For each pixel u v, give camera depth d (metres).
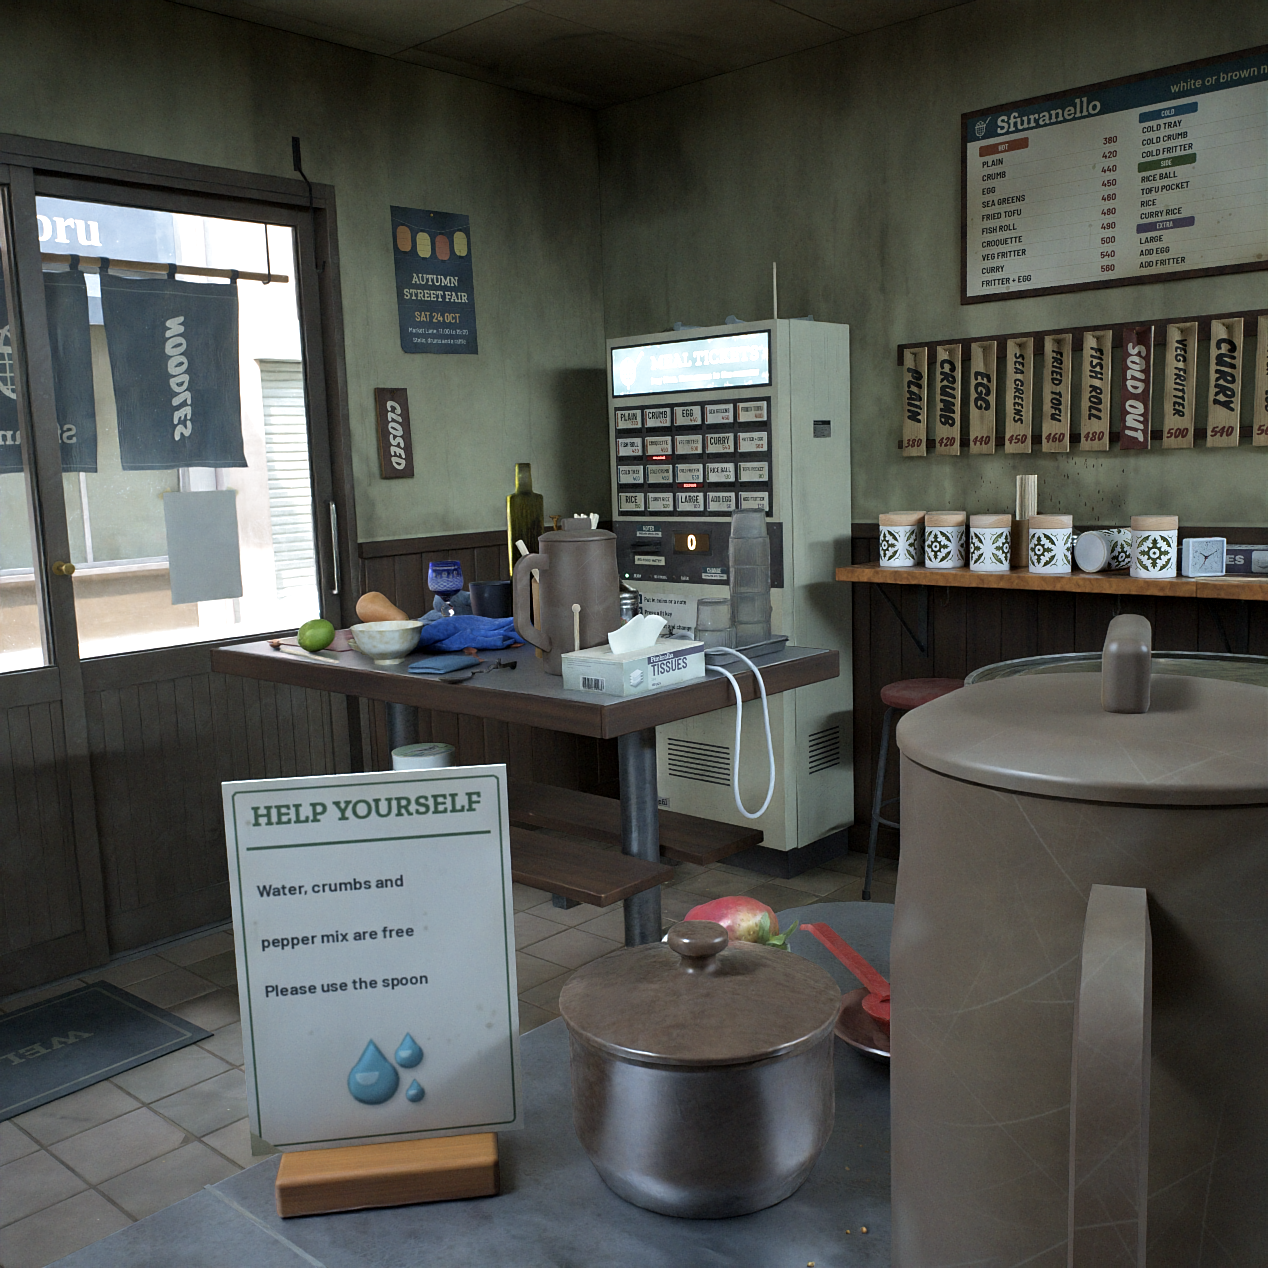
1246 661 1.905
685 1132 0.451
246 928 0.476
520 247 4.058
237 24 3.284
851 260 3.686
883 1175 0.489
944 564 3.318
